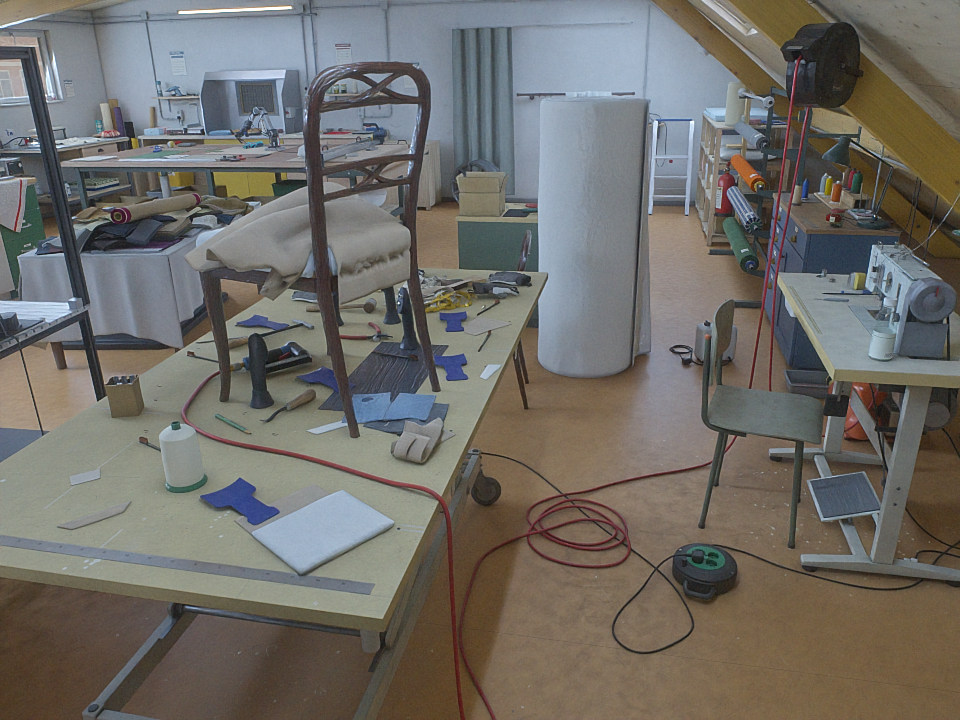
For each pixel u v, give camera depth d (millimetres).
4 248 5819
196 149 7861
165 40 9761
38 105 2677
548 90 9001
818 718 2033
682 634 2346
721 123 7182
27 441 3168
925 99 3116
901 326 2330
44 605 2529
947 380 2210
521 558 2724
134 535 1511
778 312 4566
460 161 9414
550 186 3970
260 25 9433
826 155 3773
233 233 1740
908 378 2232
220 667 2254
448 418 1982
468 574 2645
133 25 9776
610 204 3893
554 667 2229
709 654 2264
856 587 2534
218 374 2271
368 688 1853
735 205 5928
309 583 1359
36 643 2360
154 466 1773
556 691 2144
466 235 4925
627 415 3801
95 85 9995
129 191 9985
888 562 2546
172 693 2162
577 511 3001
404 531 1507
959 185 3036
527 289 3087
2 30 8573
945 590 2508
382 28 9138
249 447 1842
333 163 6509
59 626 2431
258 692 2161
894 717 2029
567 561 2703
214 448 1851
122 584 1373
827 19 3086
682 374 4279
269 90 9626
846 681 2152
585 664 2238
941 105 3001
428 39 9073
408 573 1408
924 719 2020
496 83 8999
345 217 1918
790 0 2924
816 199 4660
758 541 2789
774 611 2434
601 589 2555
